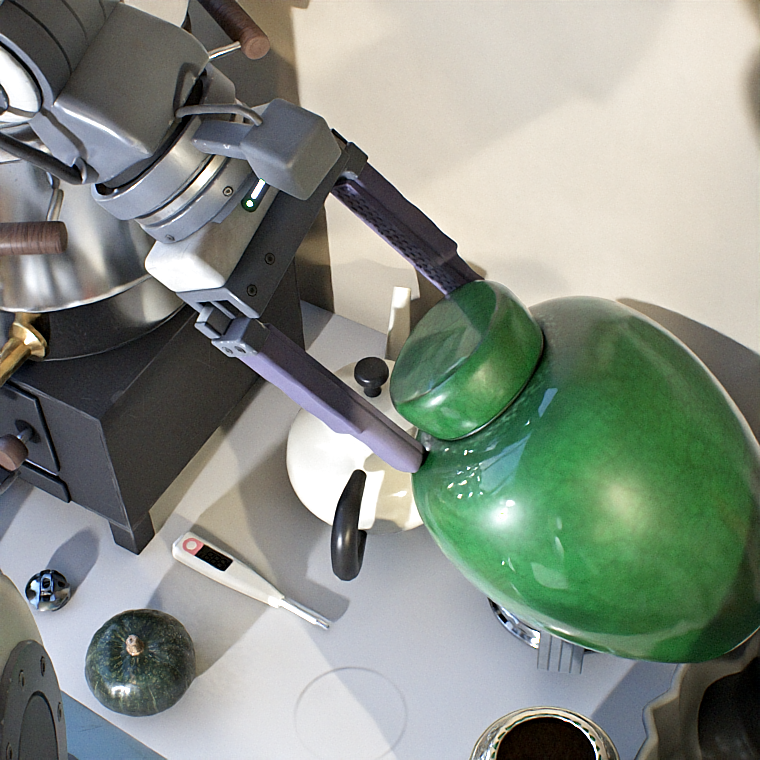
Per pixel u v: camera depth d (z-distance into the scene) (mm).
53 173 549
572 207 974
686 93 858
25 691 329
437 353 631
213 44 1053
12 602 341
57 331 948
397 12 938
